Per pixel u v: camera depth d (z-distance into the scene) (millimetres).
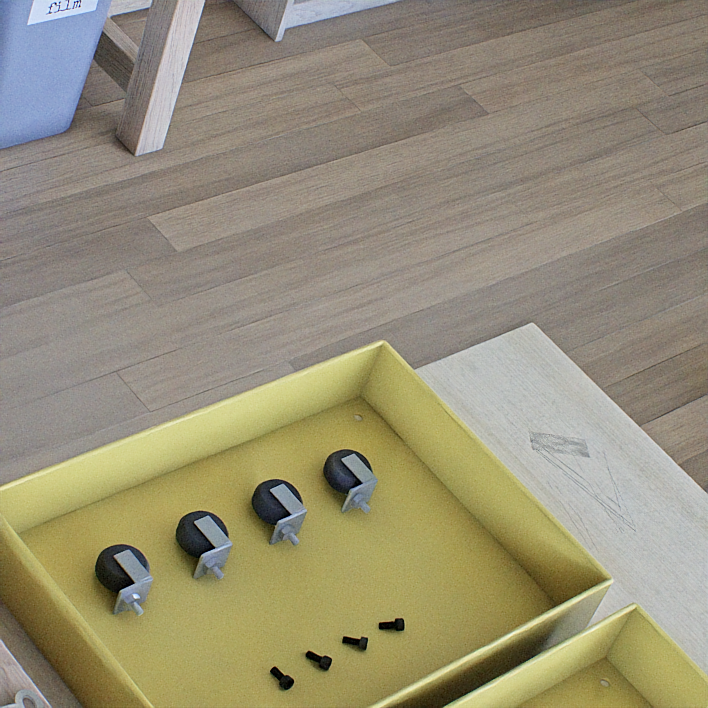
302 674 1580
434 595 1679
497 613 1685
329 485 1736
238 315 2967
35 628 1522
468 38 3685
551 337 3138
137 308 2916
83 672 1486
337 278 3092
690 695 1623
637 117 3657
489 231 3287
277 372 2904
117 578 1567
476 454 1733
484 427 1849
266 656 1583
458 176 3371
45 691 1503
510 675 1549
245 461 1728
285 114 3356
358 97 3452
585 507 1812
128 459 1633
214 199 3144
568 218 3375
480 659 1570
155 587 1600
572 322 3179
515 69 3655
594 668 1672
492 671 1610
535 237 3311
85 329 2854
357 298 3072
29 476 1553
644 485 1855
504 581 1714
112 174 3116
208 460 1716
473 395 1876
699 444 3057
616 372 3122
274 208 3170
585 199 3428
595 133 3581
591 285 3262
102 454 1600
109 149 3158
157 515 1655
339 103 3423
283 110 3363
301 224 3161
